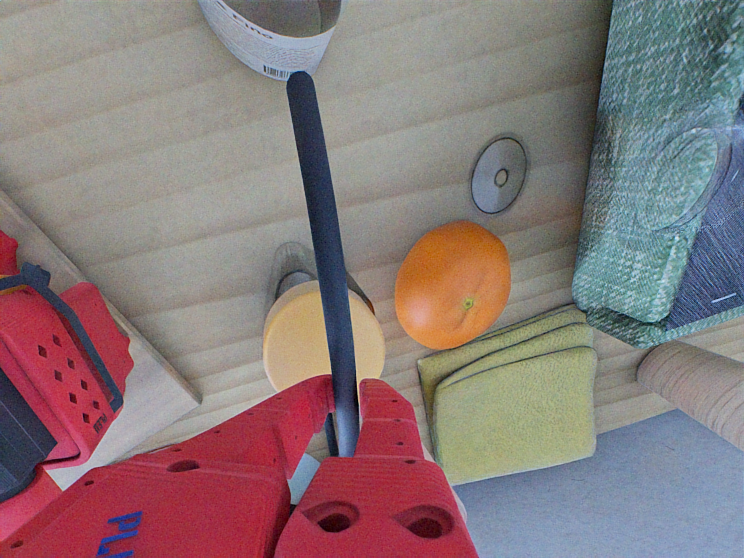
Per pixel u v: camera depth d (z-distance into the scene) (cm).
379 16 14.7
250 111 15.8
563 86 17.2
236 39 11.9
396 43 15.3
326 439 28.3
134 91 14.8
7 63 13.8
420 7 14.8
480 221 20.3
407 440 7.2
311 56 12.0
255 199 17.8
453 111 17.0
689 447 32.7
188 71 14.8
